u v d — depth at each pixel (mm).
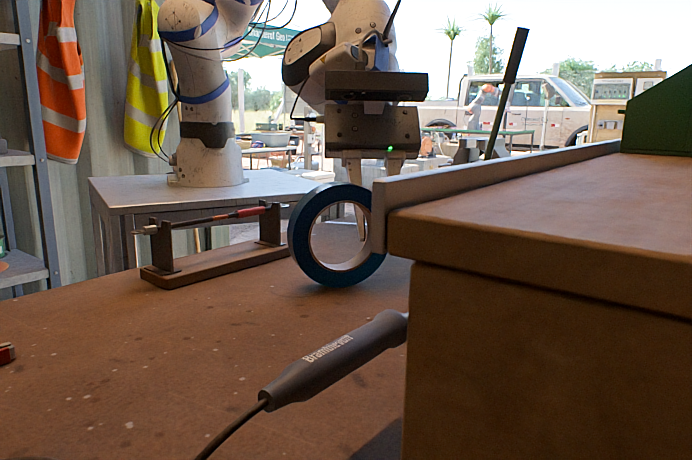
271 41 7409
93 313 498
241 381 379
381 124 651
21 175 2057
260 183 1199
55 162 2173
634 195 215
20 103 2006
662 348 129
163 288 569
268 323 482
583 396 143
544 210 178
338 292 567
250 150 4948
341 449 305
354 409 346
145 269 590
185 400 353
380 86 604
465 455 171
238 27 1115
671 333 127
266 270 639
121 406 345
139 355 416
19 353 416
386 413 342
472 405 166
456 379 168
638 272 129
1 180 1982
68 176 2228
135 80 2232
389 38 701
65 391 362
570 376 145
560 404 148
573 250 138
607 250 133
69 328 464
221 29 1073
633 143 440
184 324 476
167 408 344
